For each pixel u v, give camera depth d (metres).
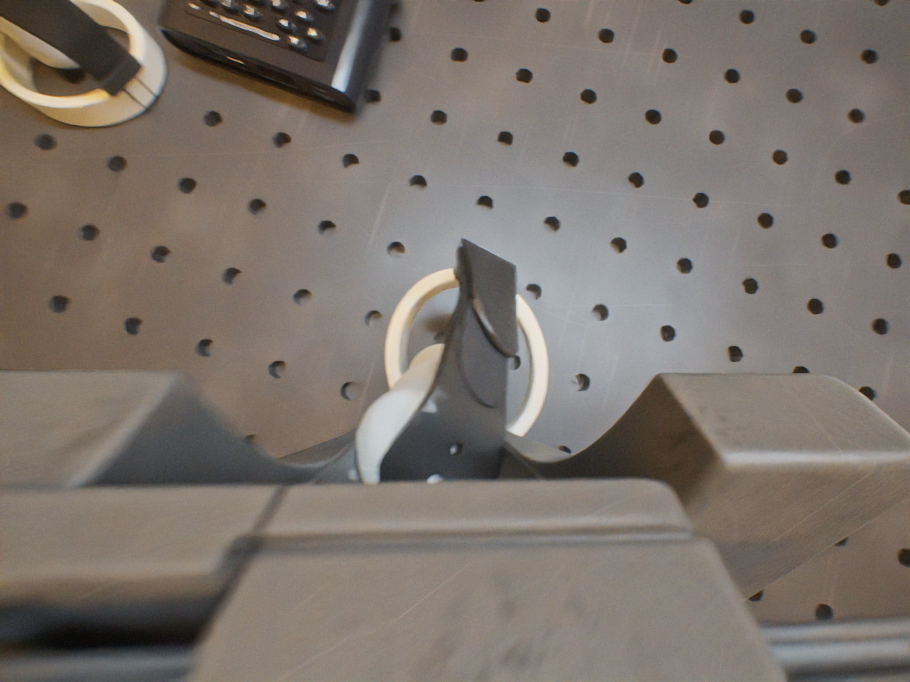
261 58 0.244
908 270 0.283
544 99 0.282
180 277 0.260
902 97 0.295
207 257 0.262
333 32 0.242
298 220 0.266
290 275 0.263
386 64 0.279
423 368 0.132
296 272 0.263
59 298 0.258
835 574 0.262
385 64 0.279
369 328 0.262
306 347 0.260
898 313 0.280
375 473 0.090
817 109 0.291
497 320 0.119
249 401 0.255
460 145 0.276
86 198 0.261
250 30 0.243
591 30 0.288
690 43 0.291
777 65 0.292
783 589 0.260
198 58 0.270
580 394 0.265
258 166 0.268
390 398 0.096
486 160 0.276
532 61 0.284
